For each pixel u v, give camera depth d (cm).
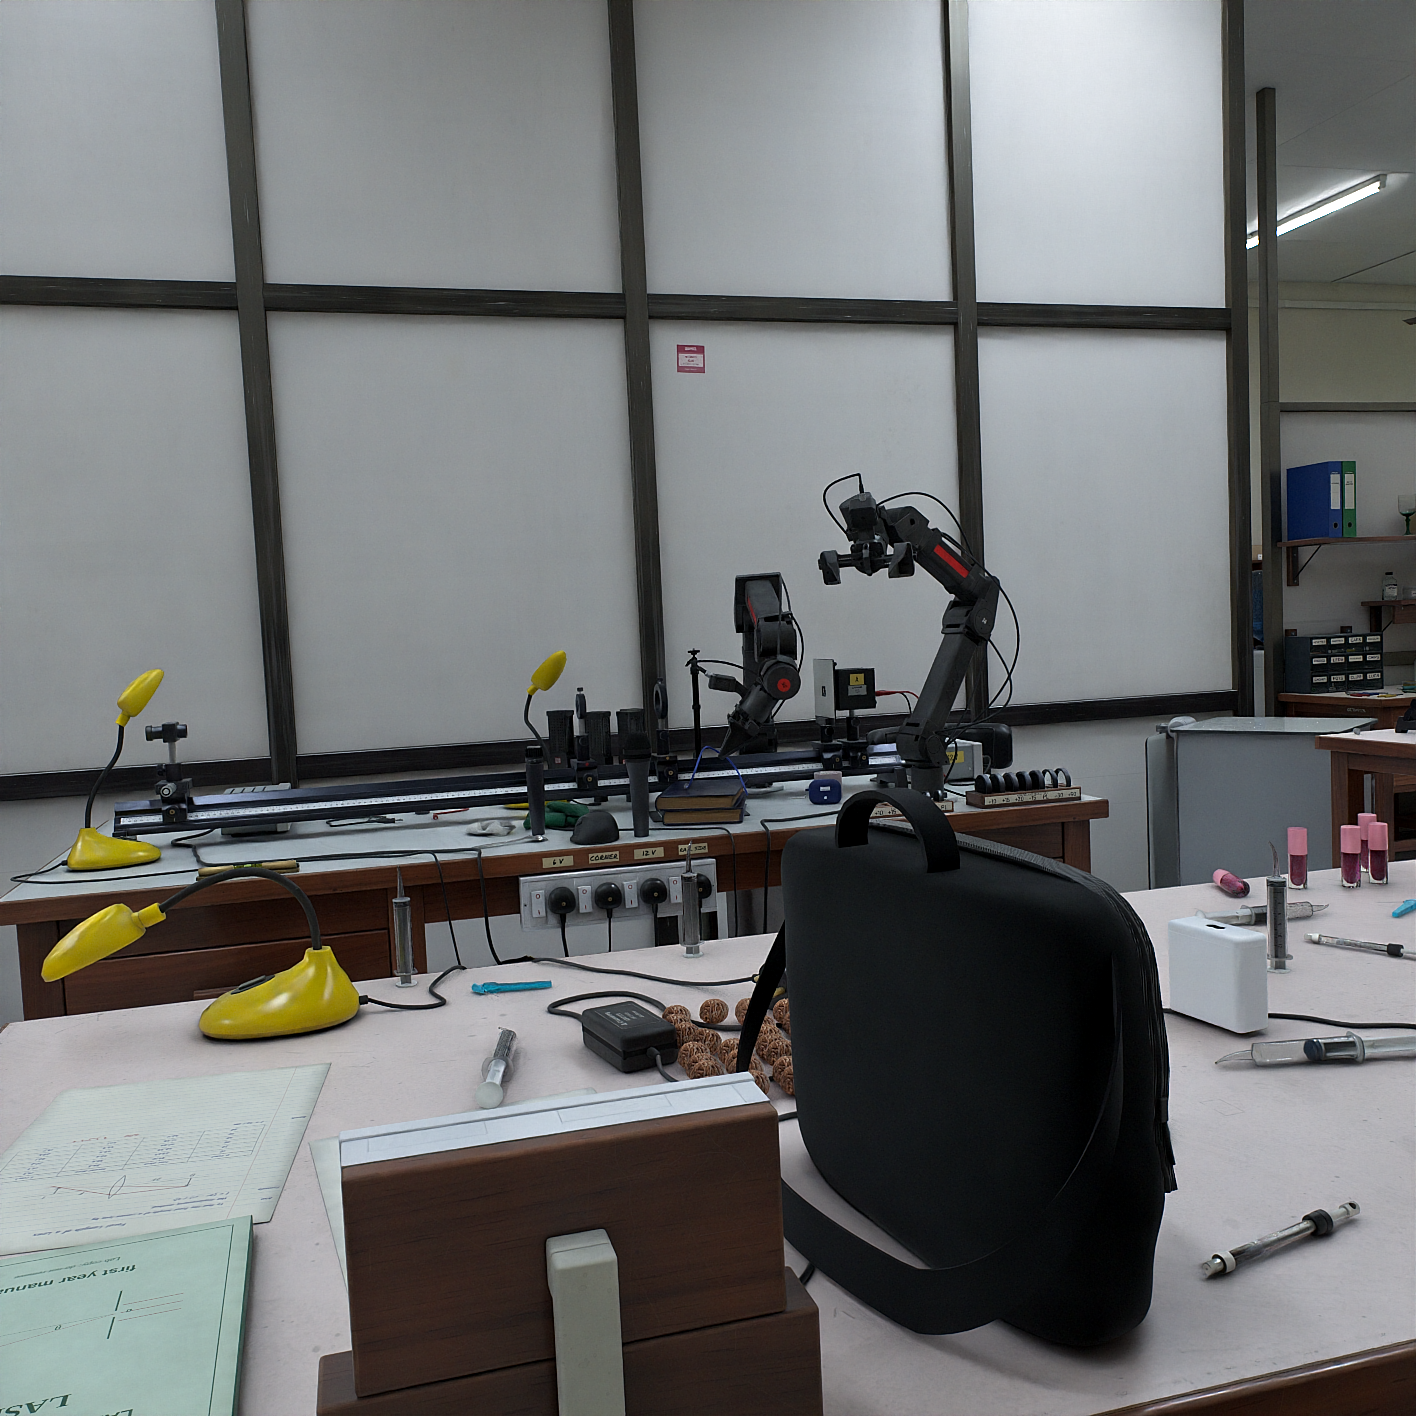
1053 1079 58.7
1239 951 102.6
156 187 322.8
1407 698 553.6
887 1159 71.2
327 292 332.8
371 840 226.6
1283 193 749.7
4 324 315.1
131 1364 61.5
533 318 350.1
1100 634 403.6
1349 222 814.6
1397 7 519.8
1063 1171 58.9
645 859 211.6
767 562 372.2
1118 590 404.5
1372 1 513.5
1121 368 400.6
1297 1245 70.1
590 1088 98.7
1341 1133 84.4
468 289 342.5
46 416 318.7
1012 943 59.7
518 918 357.6
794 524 373.8
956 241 380.4
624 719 259.1
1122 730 407.6
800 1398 52.9
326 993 117.2
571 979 130.0
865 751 261.7
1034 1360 60.4
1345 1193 75.9
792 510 373.4
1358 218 806.9
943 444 385.5
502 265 347.1
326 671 340.1
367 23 334.5
